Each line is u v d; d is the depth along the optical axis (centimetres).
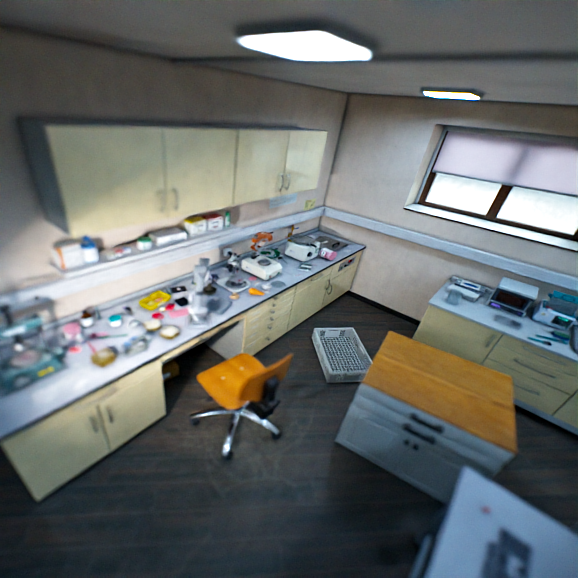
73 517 169.9
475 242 292.2
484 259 286.8
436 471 185.1
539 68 107.6
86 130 134.7
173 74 182.8
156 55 170.8
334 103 307.9
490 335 250.3
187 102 196.7
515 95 197.5
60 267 172.4
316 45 88.9
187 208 192.9
